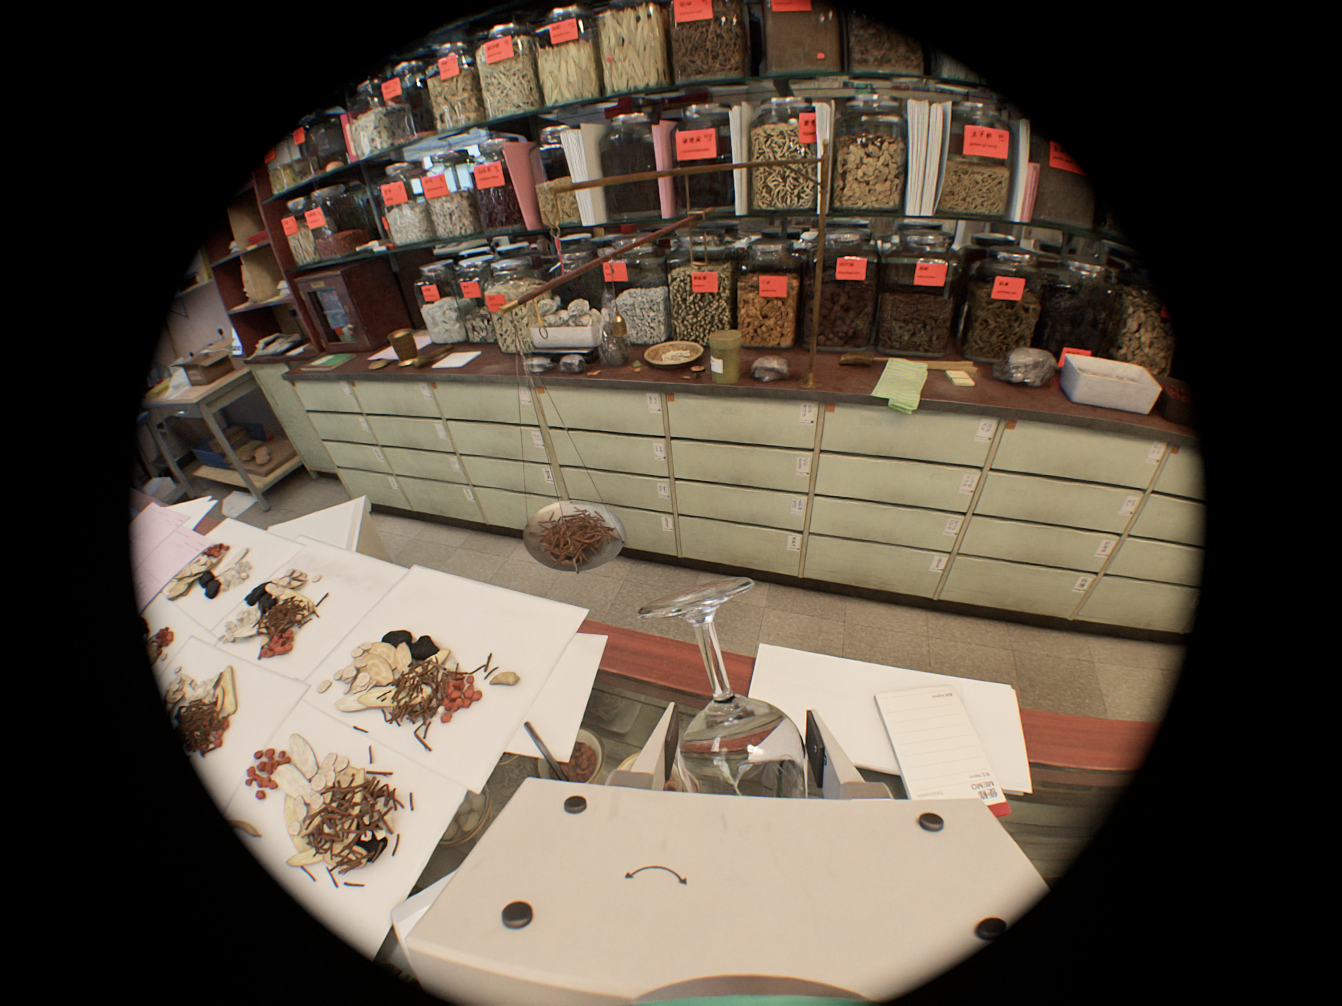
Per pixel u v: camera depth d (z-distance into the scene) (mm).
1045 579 1438
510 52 1177
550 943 74
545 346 1652
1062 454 1181
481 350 1882
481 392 1721
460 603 722
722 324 1591
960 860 91
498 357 1786
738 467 1566
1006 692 504
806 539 1667
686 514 1777
